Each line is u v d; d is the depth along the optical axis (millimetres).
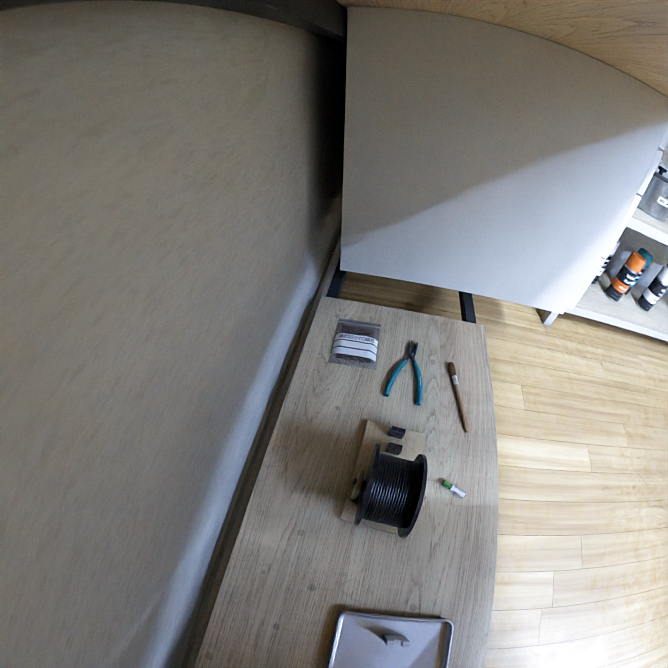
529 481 573
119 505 200
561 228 464
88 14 80
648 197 533
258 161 346
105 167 143
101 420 181
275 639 295
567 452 607
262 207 393
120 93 130
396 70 354
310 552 383
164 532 267
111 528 188
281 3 151
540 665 298
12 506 103
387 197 531
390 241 604
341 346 628
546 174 403
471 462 468
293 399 557
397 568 364
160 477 260
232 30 202
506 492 563
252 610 322
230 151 279
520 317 924
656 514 446
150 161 179
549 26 185
